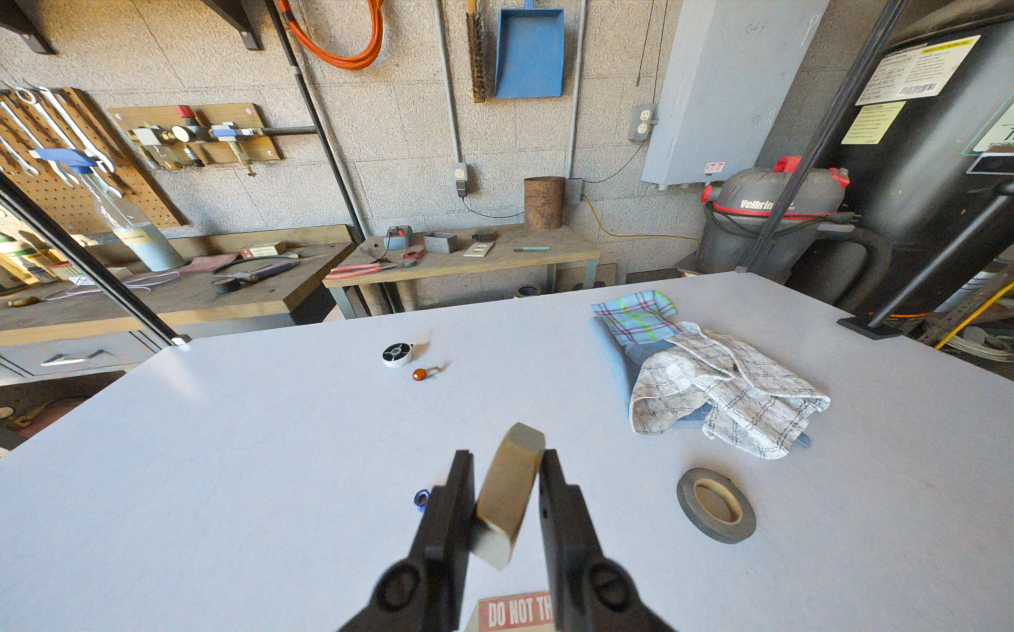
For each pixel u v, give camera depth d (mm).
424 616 55
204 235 946
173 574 246
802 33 750
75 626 221
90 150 727
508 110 872
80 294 701
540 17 729
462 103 842
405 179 942
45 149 642
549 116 899
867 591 215
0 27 623
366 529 268
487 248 777
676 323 525
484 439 345
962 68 600
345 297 691
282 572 243
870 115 744
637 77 847
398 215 1010
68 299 676
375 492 297
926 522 250
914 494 269
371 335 558
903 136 690
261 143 807
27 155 739
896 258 768
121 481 322
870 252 740
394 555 249
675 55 829
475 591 226
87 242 904
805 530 250
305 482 310
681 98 827
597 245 1223
